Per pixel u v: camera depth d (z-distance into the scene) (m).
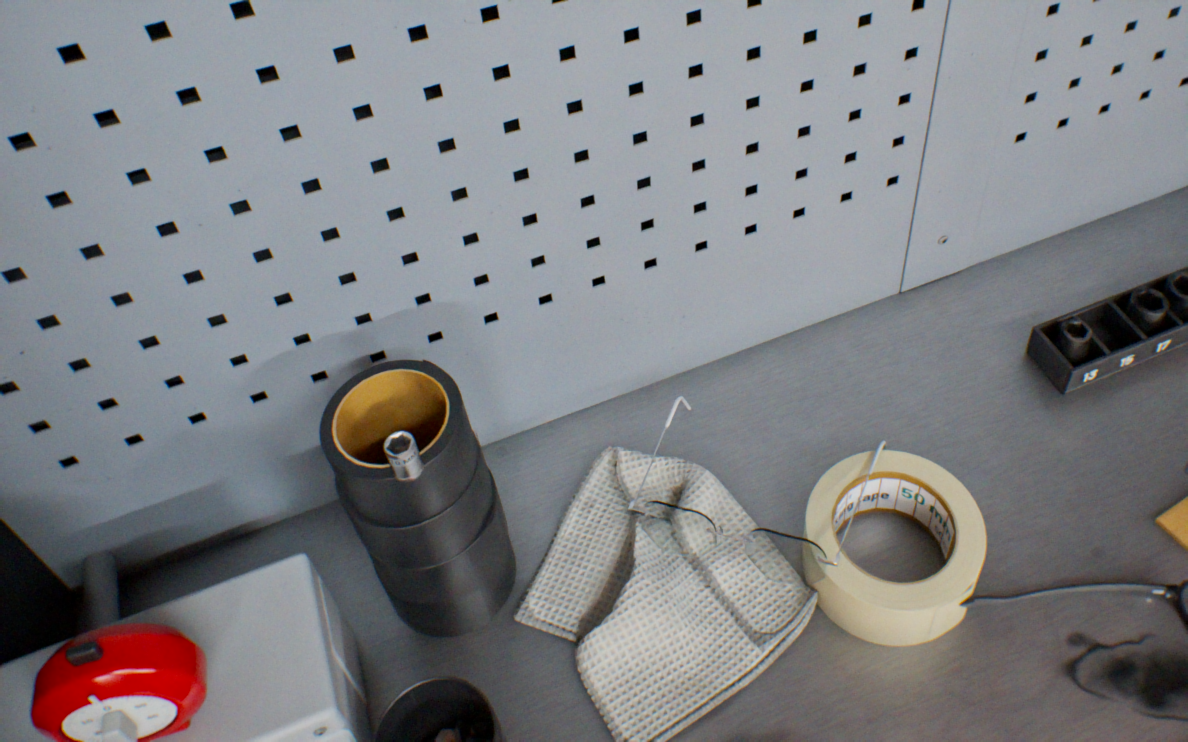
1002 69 0.731
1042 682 0.647
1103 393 0.790
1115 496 0.731
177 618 0.590
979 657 0.659
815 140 0.707
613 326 0.755
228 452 0.688
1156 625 0.667
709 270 0.755
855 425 0.783
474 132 0.593
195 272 0.619
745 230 0.787
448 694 0.609
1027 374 0.806
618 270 0.717
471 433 0.602
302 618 0.586
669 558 0.712
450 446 0.568
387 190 0.597
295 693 0.557
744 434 0.783
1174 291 0.799
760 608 0.686
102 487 0.664
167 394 0.634
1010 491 0.738
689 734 0.637
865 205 0.775
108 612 0.675
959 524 0.669
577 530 0.733
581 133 0.624
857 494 0.707
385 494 0.564
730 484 0.754
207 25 0.492
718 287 0.772
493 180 0.622
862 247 0.808
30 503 0.650
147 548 0.719
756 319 0.817
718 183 0.698
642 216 0.691
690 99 0.640
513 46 0.565
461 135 0.591
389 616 0.700
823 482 0.695
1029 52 0.733
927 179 0.781
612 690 0.655
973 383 0.803
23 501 0.646
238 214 0.570
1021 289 0.864
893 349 0.830
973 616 0.678
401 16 0.528
